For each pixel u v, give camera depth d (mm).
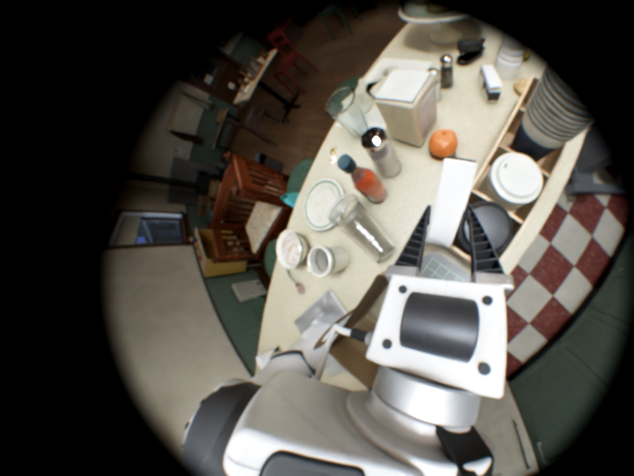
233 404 68
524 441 424
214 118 2097
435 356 66
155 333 708
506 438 532
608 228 483
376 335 84
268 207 1252
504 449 481
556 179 191
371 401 65
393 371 66
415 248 132
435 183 315
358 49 1080
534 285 845
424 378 62
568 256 695
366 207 398
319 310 512
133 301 677
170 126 1416
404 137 302
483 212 199
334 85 1312
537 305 841
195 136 1949
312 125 1526
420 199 336
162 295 962
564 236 695
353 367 265
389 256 388
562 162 175
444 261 329
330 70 1298
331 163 426
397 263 132
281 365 304
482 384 50
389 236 381
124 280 680
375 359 76
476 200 242
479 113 236
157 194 1830
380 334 84
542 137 118
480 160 262
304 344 396
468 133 260
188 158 2194
